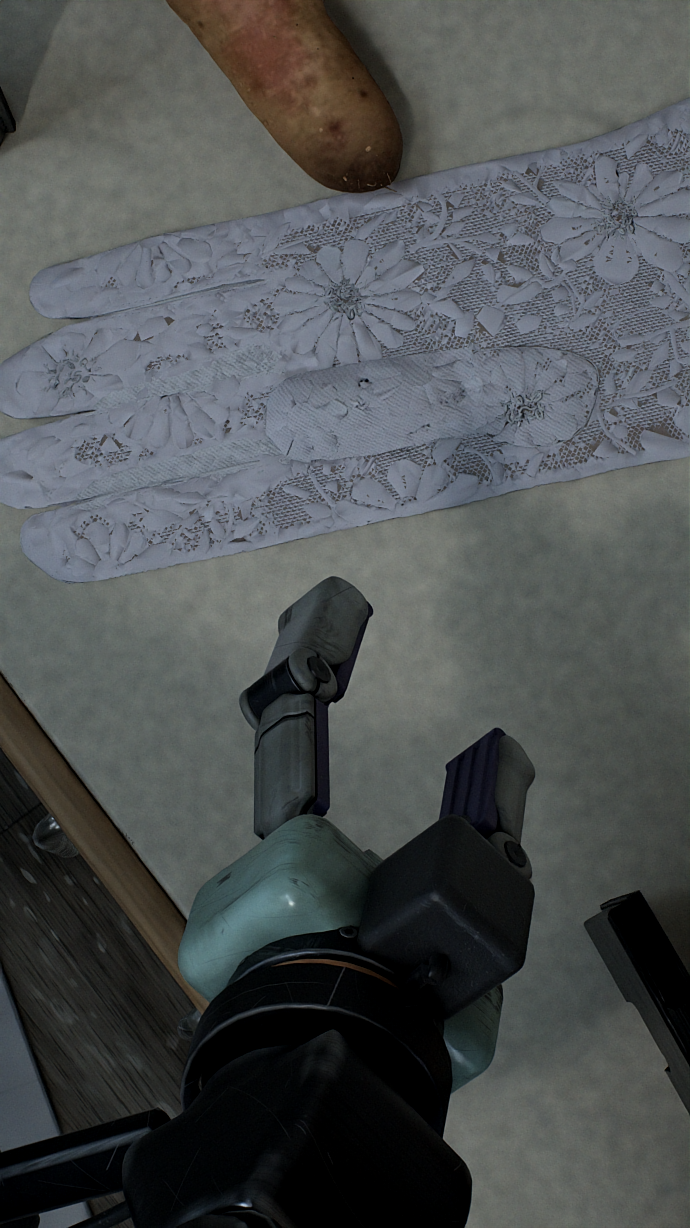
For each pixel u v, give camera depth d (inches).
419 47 31.63
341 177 30.70
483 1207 30.13
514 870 20.70
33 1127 65.33
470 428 30.98
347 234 31.28
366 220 31.30
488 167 31.37
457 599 30.90
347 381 30.92
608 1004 30.37
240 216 31.43
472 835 20.54
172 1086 65.93
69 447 31.05
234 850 30.62
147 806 30.68
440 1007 20.28
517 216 31.28
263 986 19.69
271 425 30.96
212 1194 18.02
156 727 30.78
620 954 27.76
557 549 30.95
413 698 30.78
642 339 31.09
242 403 31.07
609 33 31.62
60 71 31.66
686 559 30.91
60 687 30.85
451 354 31.07
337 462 30.99
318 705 22.65
